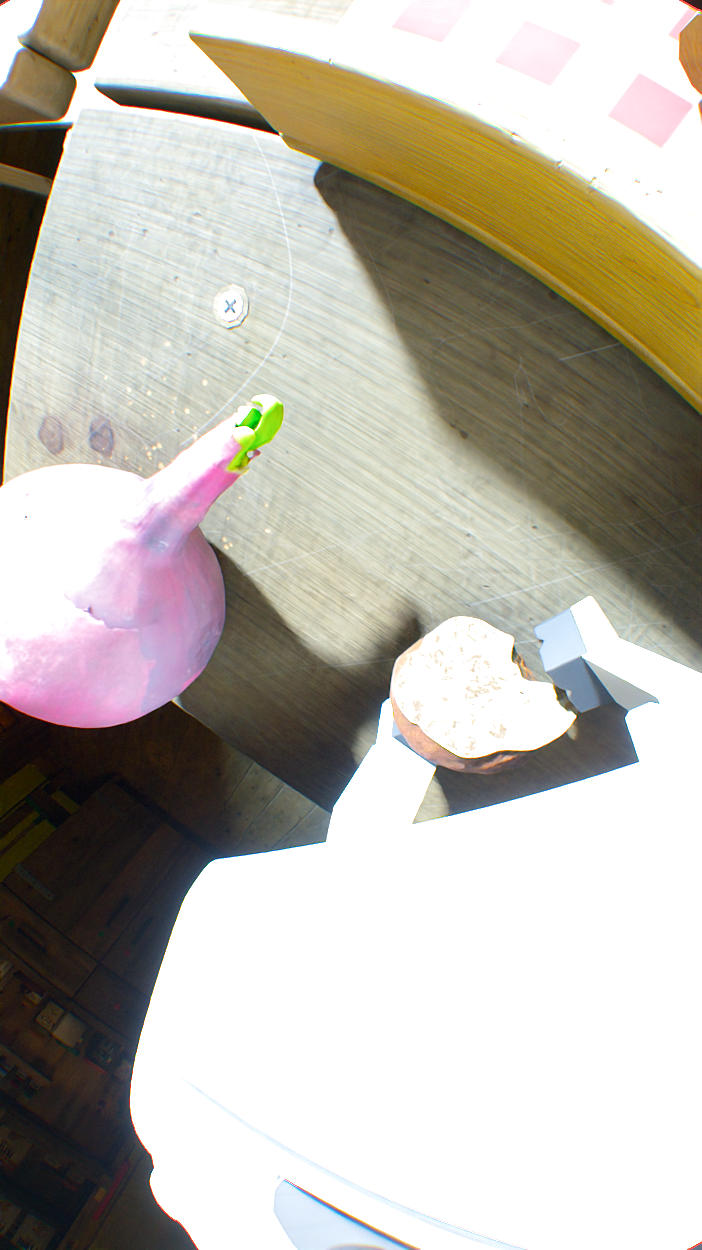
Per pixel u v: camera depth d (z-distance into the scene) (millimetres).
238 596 132
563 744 115
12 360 1001
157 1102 58
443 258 74
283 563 121
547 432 83
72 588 73
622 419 76
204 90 66
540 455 86
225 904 91
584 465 83
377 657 124
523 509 92
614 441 79
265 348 95
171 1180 52
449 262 74
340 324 87
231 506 119
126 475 91
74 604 73
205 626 100
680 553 83
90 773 1947
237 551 125
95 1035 1232
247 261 86
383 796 99
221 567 130
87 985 1118
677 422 72
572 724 112
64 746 1925
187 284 93
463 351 82
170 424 113
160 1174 54
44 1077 987
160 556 82
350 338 88
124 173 81
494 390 83
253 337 94
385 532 106
